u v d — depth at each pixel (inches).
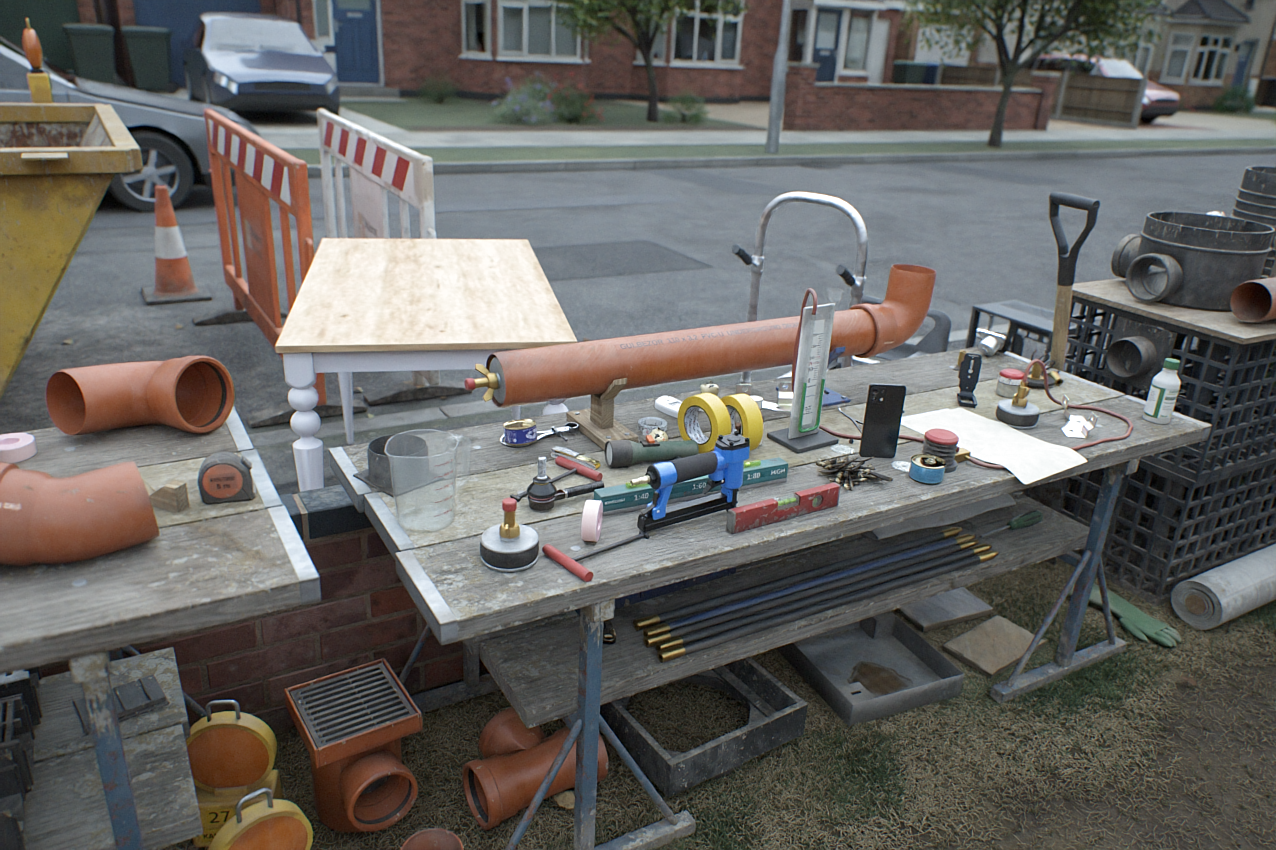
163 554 50.09
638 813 75.92
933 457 75.40
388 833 72.57
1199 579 104.09
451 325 94.42
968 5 571.30
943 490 73.19
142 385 63.01
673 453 74.82
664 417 84.23
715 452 65.23
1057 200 95.87
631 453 73.28
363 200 171.19
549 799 76.43
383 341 88.68
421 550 61.01
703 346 80.25
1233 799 80.66
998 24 583.87
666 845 73.06
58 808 54.94
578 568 58.71
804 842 73.82
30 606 45.21
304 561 50.09
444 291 106.18
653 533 64.61
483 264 119.01
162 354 169.98
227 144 166.50
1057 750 84.86
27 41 163.61
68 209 120.85
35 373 158.24
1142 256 104.19
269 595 47.88
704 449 76.72
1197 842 75.70
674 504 68.75
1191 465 104.66
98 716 46.96
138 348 172.30
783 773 80.85
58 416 62.51
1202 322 99.33
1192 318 100.67
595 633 61.46
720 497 66.62
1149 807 79.30
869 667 94.66
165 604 45.91
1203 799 80.32
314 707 71.10
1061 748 85.15
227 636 76.32
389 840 72.22
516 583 57.97
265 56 526.15
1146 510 107.42
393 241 128.70
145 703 62.73
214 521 53.59
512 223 298.44
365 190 168.82
